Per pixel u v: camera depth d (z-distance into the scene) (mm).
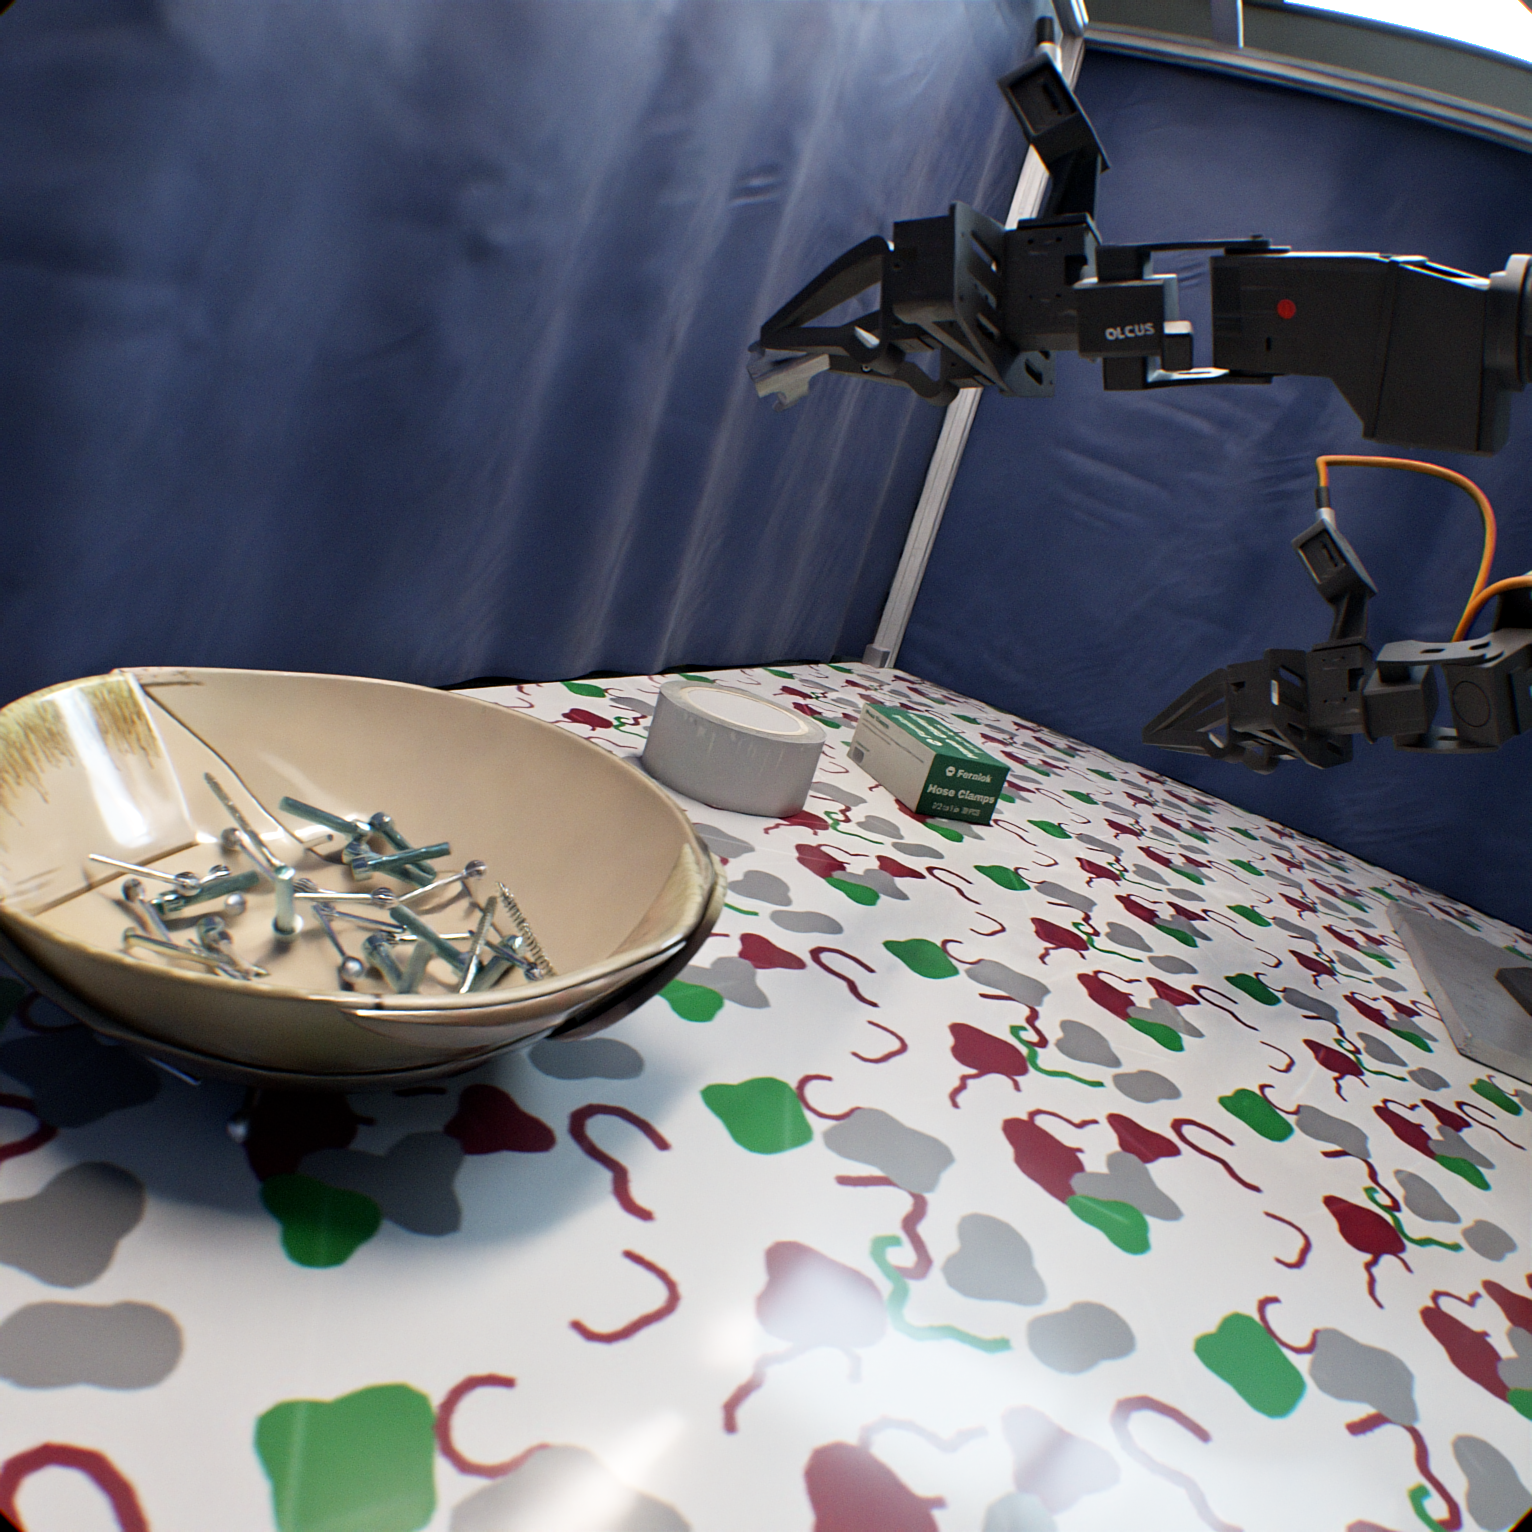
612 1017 271
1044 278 360
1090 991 489
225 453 451
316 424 500
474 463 597
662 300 685
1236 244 314
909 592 1331
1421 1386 246
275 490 493
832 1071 350
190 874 288
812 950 442
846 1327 231
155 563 437
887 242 360
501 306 559
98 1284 168
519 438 631
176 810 321
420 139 469
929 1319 241
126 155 329
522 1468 167
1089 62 1153
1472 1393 245
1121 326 332
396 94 445
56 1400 141
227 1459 145
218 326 415
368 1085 228
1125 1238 296
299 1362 172
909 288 328
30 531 364
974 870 624
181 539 446
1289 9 1774
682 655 957
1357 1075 476
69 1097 212
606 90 550
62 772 282
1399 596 1092
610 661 842
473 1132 261
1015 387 391
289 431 486
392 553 570
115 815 297
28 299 325
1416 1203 358
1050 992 474
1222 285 325
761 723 612
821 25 705
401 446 544
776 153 735
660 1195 261
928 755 702
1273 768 576
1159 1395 229
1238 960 607
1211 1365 244
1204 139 1106
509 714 392
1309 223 1059
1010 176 1191
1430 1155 404
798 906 485
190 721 341
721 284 758
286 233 427
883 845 617
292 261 438
